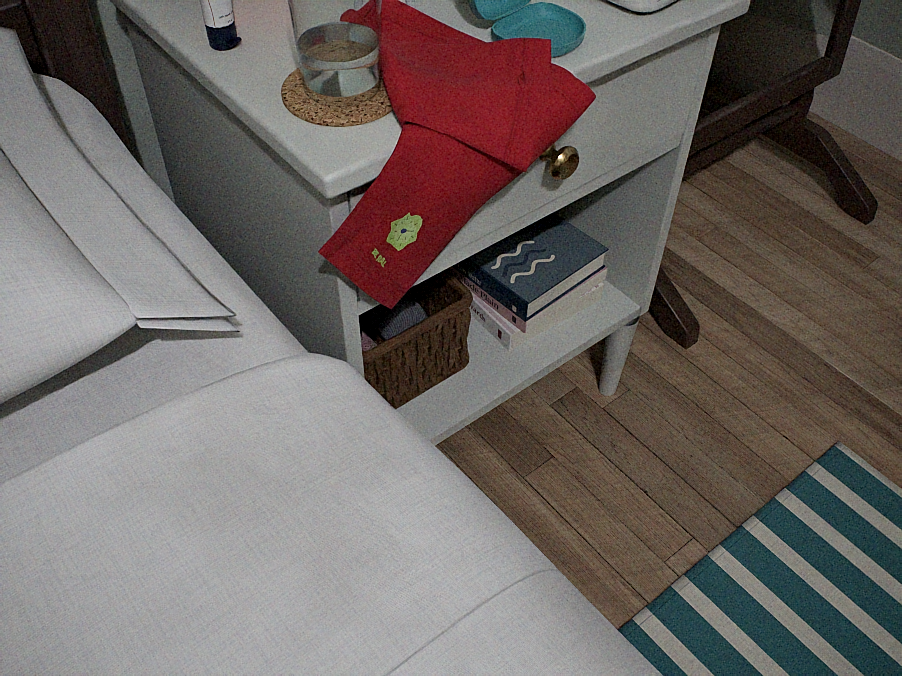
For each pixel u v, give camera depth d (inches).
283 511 18.49
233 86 28.18
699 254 59.61
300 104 27.11
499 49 29.24
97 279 19.24
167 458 19.32
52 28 32.78
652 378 52.06
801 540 44.62
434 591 17.32
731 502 46.32
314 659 16.37
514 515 45.59
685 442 48.92
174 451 19.44
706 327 54.98
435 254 30.29
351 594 17.23
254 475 19.12
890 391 51.68
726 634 41.15
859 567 43.61
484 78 28.33
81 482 18.75
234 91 27.98
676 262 59.02
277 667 16.26
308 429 20.05
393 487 19.05
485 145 27.29
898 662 40.29
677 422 49.87
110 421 20.93
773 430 49.59
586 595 42.62
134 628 16.72
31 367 18.48
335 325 31.43
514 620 17.01
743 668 40.04
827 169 62.41
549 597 17.68
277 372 20.98
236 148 31.15
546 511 45.78
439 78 27.81
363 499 18.76
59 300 18.37
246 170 31.38
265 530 18.17
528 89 28.03
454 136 26.81
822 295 57.13
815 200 63.91
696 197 63.83
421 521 18.47
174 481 18.97
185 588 17.28
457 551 18.02
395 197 27.13
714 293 57.06
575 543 44.54
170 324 20.10
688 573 43.28
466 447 48.45
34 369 18.59
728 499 46.44
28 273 18.21
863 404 50.99
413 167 26.71
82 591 17.23
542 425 49.57
